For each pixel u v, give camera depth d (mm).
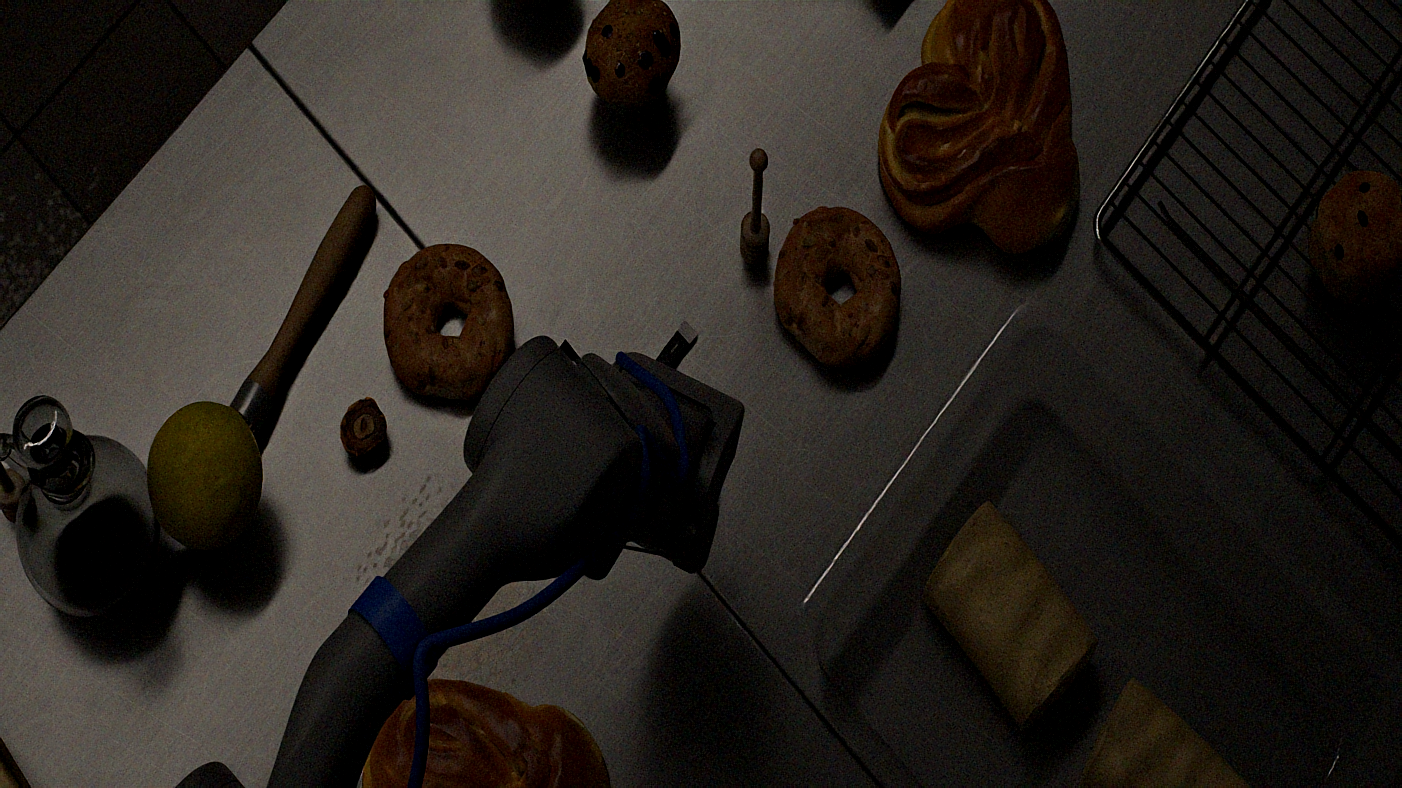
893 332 1637
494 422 1164
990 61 1647
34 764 1540
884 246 1628
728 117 1681
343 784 1095
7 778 1496
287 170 1661
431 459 1604
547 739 1506
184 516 1510
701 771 1547
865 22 1704
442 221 1653
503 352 1605
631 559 1587
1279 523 1604
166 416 1608
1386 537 1590
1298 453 1618
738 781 1546
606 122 1677
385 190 1659
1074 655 1534
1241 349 1639
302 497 1594
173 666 1560
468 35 1694
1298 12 1695
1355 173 1616
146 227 1647
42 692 1553
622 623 1574
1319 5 1715
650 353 1629
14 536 1582
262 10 2710
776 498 1601
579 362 1247
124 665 1559
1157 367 1634
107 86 2679
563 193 1661
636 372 1366
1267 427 1623
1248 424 1624
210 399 1612
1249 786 1521
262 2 2713
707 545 1427
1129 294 1649
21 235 2626
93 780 1537
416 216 1654
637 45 1622
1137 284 1651
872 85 1690
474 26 1696
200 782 1109
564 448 1153
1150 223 1664
